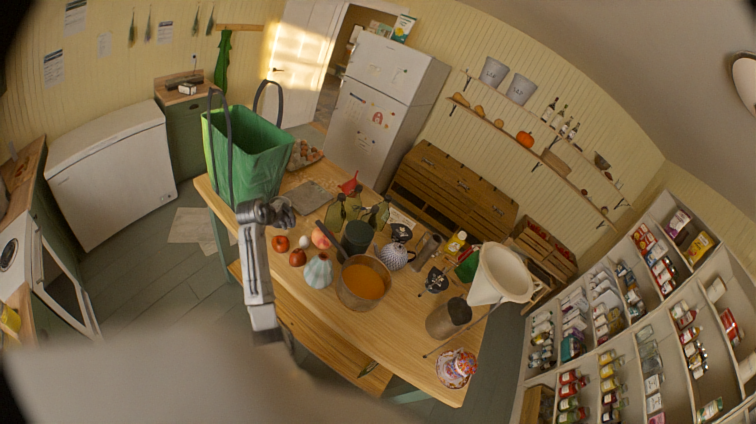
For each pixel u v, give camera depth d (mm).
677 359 541
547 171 2301
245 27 1670
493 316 2191
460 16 1941
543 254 2371
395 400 983
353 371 1181
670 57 382
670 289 751
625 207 1920
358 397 99
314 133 3424
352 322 758
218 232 1084
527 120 2176
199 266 1394
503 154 2479
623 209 1943
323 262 714
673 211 1061
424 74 1730
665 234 950
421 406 1332
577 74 1665
